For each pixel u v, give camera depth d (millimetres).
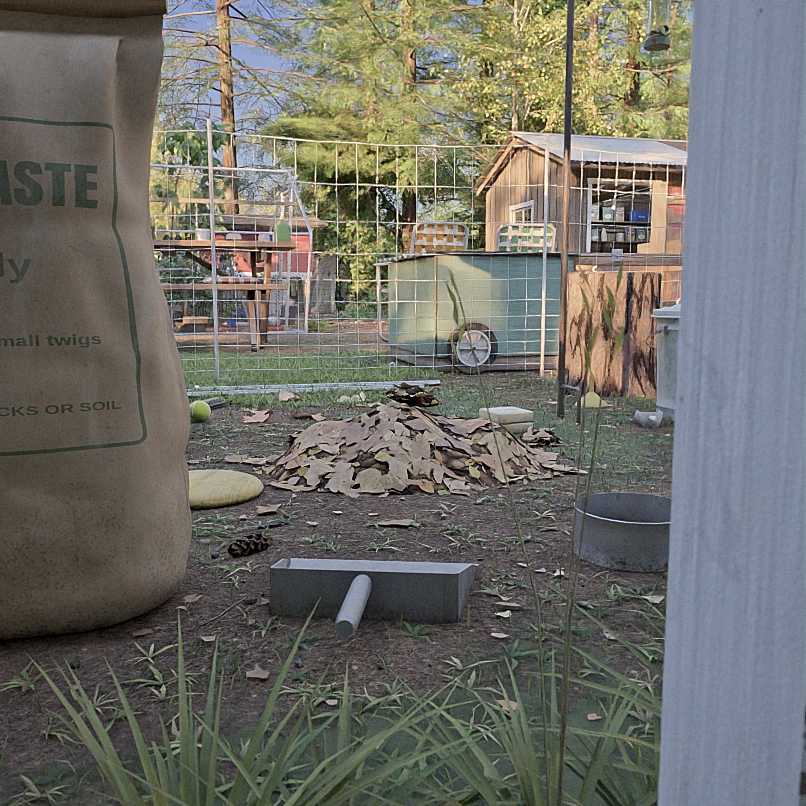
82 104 849
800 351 258
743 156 281
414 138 19650
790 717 268
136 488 885
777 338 268
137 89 902
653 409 2628
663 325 2392
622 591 1029
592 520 1128
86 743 546
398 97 18297
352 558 1159
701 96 303
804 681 262
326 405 2680
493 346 3804
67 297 833
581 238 12144
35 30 904
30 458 831
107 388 863
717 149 295
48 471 842
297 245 5673
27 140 823
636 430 2240
